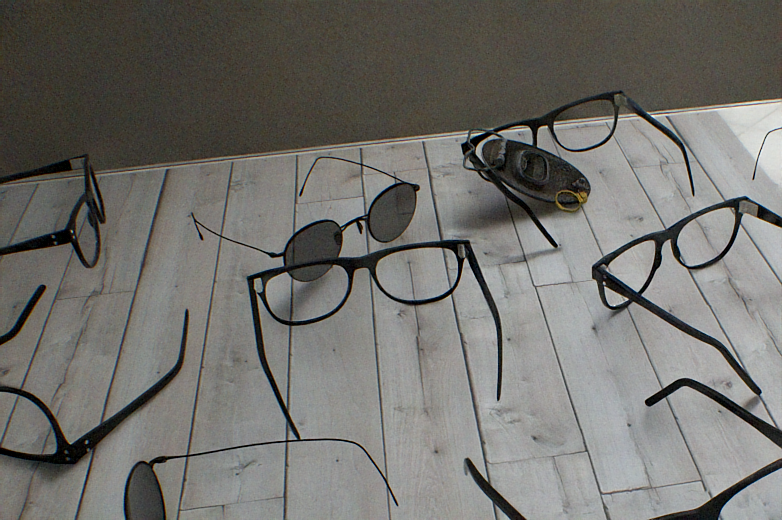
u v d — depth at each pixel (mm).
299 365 719
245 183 950
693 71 1499
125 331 762
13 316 784
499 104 1477
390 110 1457
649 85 1499
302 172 964
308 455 643
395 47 1416
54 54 1350
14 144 1396
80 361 733
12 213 922
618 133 1006
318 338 745
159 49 1368
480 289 789
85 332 763
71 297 803
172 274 825
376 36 1405
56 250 864
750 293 771
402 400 683
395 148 998
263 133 1444
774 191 898
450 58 1435
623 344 725
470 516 595
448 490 613
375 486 618
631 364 706
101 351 742
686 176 927
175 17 1352
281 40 1388
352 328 753
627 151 973
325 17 1383
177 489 622
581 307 764
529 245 839
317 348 735
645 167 945
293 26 1382
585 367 705
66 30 1338
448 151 988
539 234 853
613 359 711
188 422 673
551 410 669
